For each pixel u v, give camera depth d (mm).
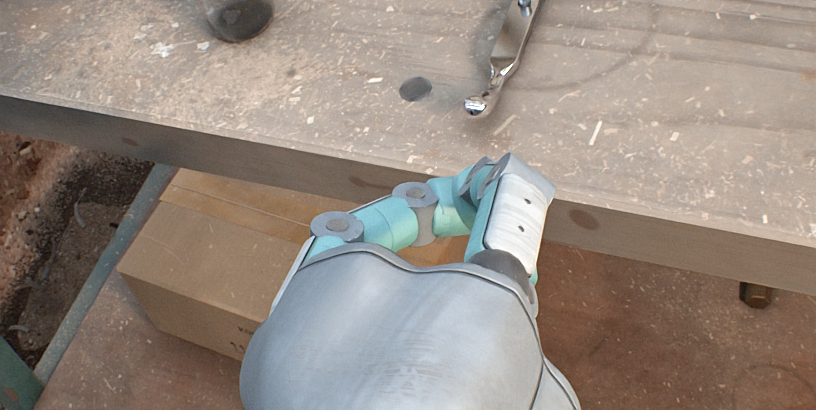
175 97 673
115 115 679
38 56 720
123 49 707
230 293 1266
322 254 324
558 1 657
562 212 590
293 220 1306
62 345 1447
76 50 716
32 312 1721
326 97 649
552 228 604
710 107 592
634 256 597
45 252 1785
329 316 308
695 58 613
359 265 314
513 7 648
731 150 574
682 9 636
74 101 689
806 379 1215
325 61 666
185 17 713
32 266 1774
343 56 665
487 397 297
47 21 738
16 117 727
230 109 659
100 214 1808
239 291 1265
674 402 1231
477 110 591
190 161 688
